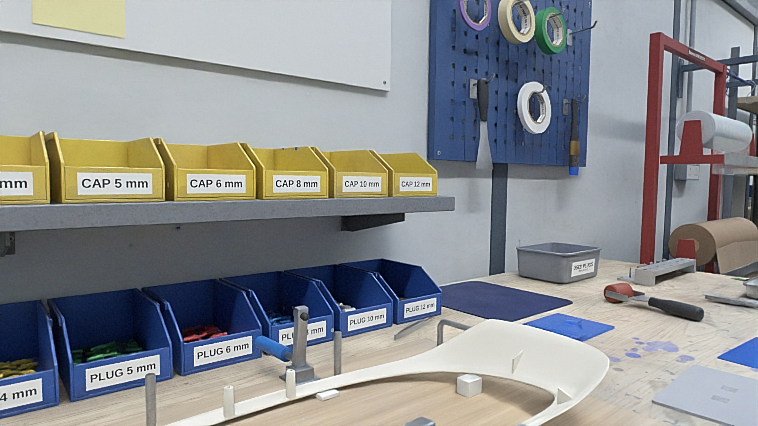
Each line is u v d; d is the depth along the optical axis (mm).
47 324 516
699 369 595
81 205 495
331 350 658
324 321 685
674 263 1183
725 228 1454
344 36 897
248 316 647
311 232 887
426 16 1037
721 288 1067
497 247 1235
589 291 1026
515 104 1212
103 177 514
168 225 728
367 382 513
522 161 1245
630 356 646
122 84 677
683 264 1190
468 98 1099
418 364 520
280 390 462
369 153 794
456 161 1123
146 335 626
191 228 750
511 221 1271
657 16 1770
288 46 826
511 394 488
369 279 804
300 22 838
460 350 515
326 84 889
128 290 666
